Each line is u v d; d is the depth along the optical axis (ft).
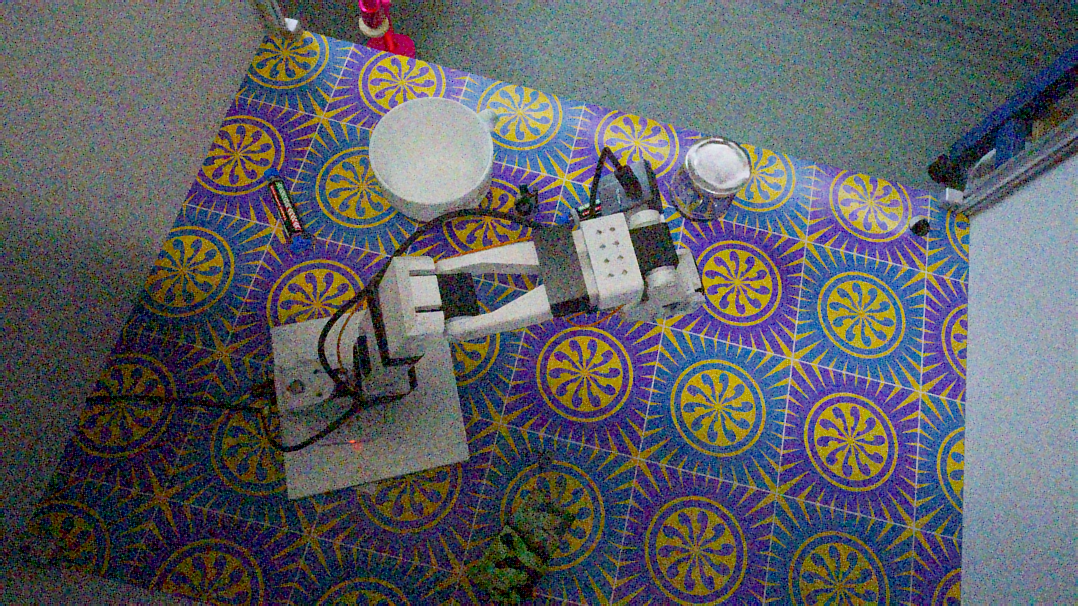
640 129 2.454
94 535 1.859
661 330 2.205
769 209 2.391
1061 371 1.844
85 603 1.534
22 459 1.766
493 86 2.459
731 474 2.070
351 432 1.934
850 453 2.125
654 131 2.456
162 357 2.034
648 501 2.021
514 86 2.467
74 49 1.594
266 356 2.063
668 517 2.011
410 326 1.261
